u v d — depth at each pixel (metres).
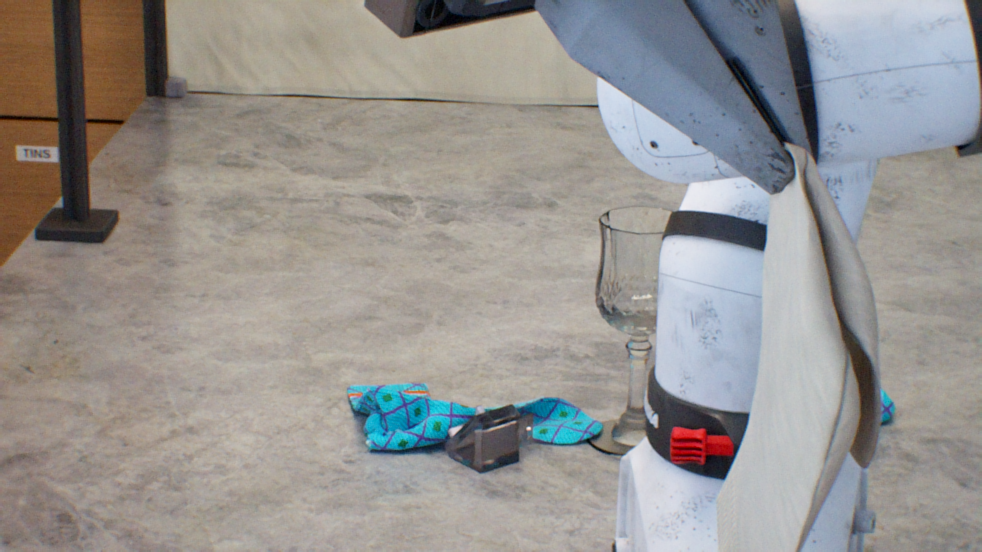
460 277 1.948
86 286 1.916
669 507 1.323
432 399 1.617
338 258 1.990
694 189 1.361
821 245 0.744
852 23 1.200
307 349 1.789
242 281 1.932
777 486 0.744
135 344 1.794
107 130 2.596
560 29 0.768
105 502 1.526
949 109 1.198
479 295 1.908
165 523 1.497
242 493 1.541
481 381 1.732
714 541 1.298
